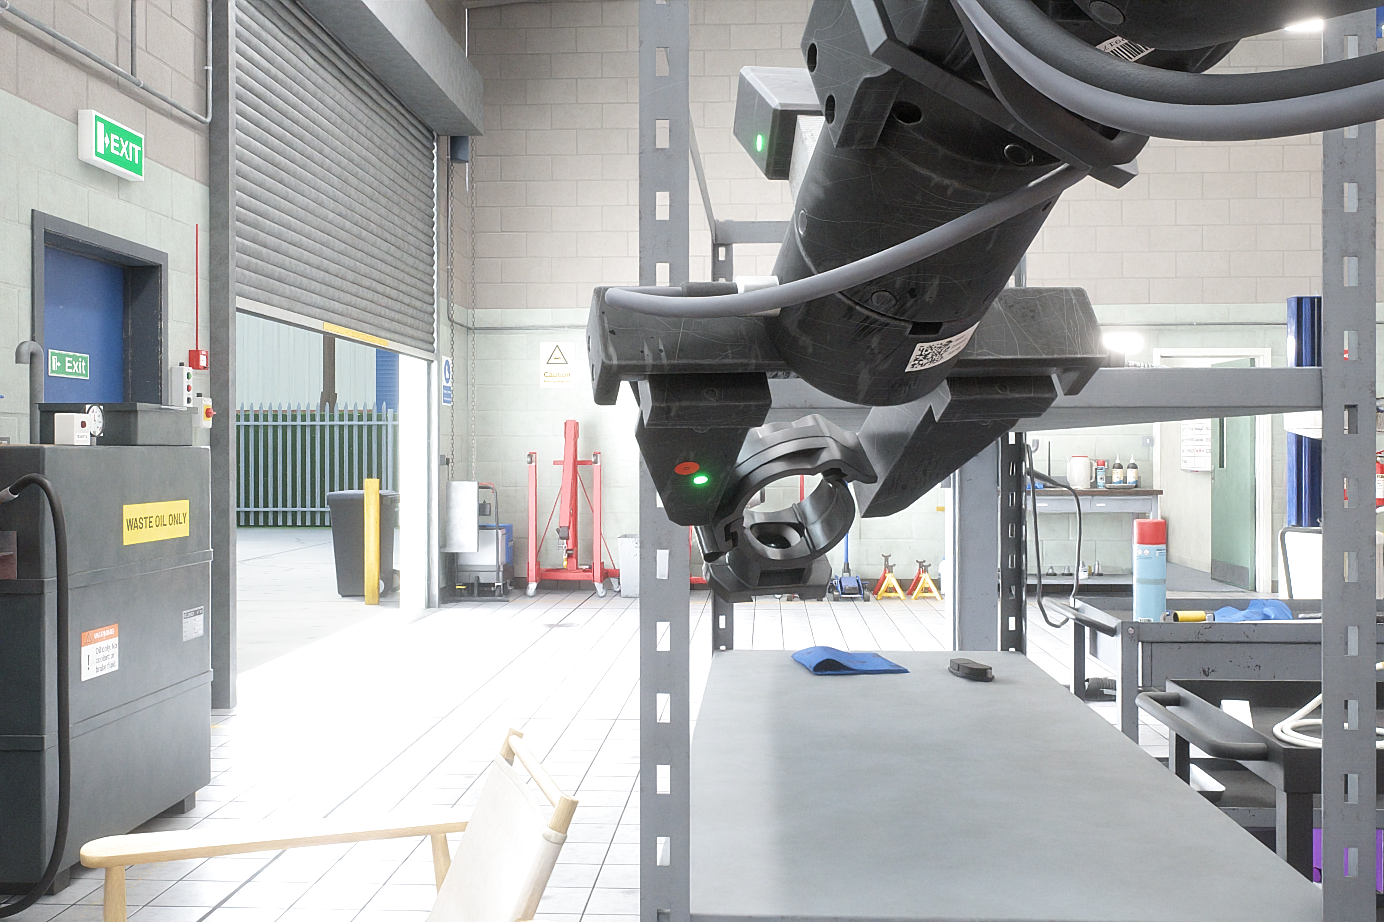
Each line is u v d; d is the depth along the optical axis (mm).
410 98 8552
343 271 7480
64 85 4623
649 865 855
